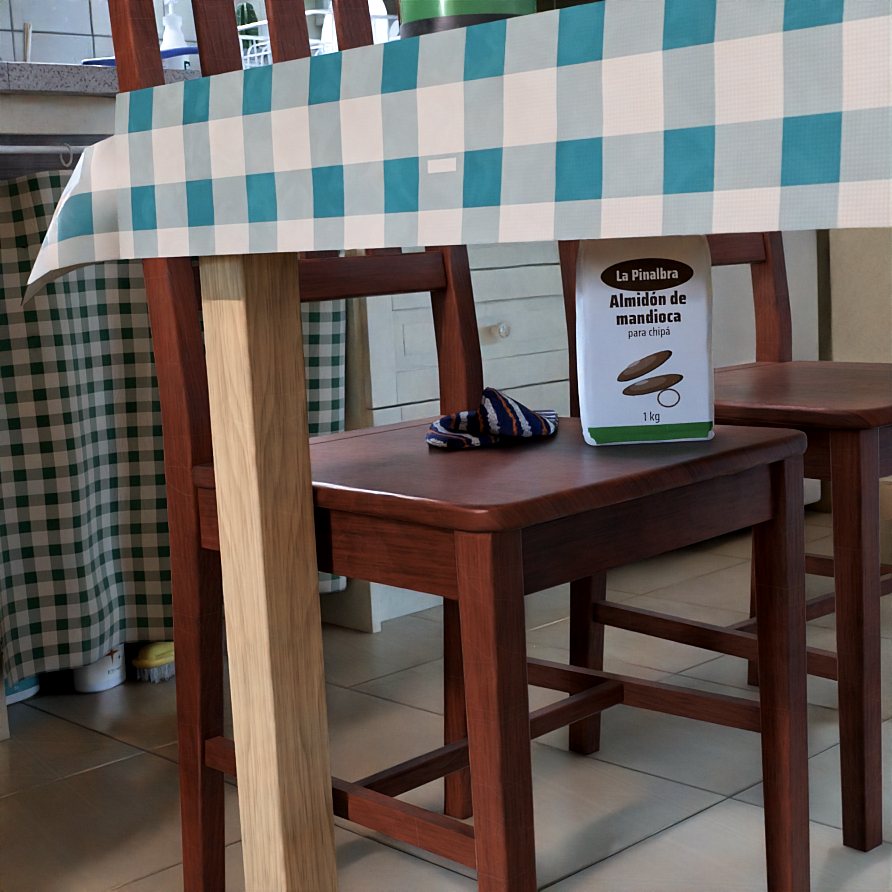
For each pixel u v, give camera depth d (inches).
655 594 102.60
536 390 104.09
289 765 46.07
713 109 28.40
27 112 77.24
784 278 77.23
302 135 37.31
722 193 28.37
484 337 100.36
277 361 44.68
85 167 43.44
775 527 52.09
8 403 78.58
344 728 77.86
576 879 58.46
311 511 45.98
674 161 29.17
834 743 72.01
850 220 26.36
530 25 31.61
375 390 93.88
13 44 99.86
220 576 52.86
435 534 43.12
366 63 35.42
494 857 42.62
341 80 36.09
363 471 47.99
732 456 48.45
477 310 99.97
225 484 45.59
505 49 32.13
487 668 41.76
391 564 44.74
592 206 30.64
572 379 69.17
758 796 65.90
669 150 29.24
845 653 58.81
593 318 50.05
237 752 47.12
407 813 45.88
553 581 43.59
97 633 81.82
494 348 101.29
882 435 58.59
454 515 41.51
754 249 76.19
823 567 77.21
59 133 78.58
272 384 44.62
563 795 67.13
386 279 58.45
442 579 43.17
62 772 73.45
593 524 44.76
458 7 37.14
